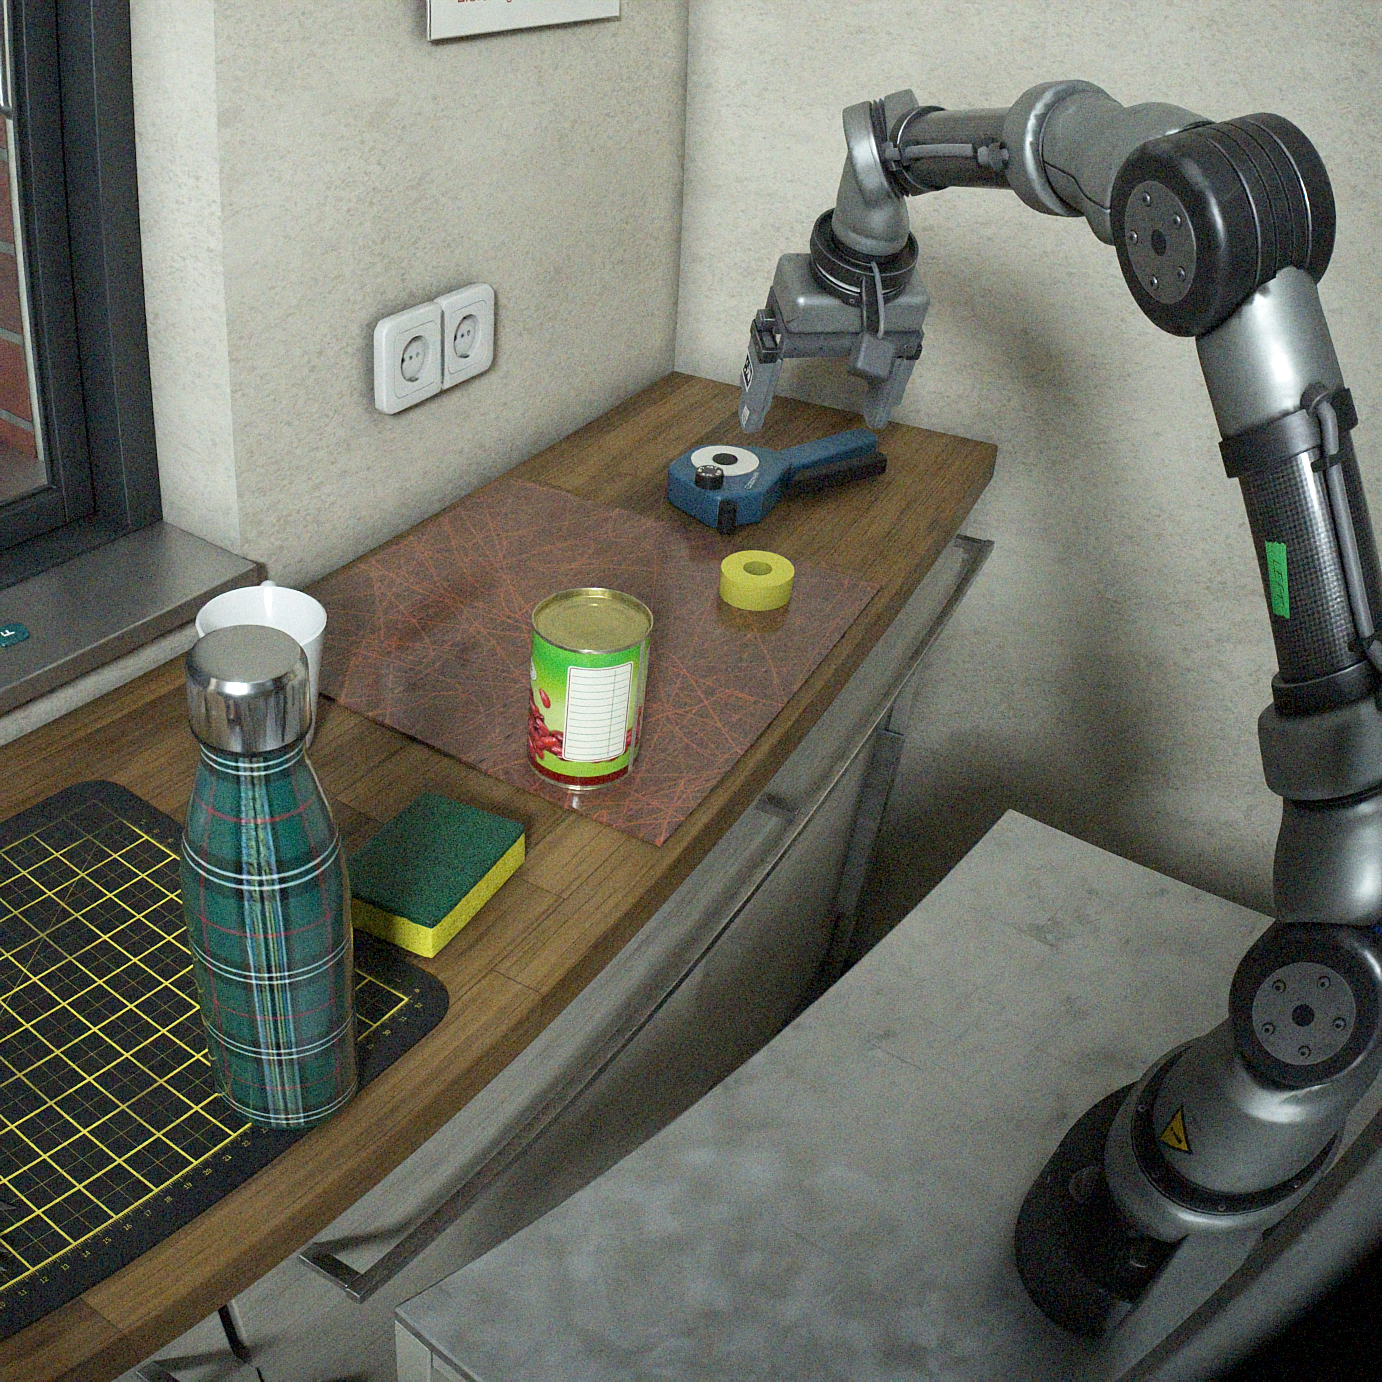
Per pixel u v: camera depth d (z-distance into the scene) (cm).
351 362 102.3
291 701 43.3
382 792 74.6
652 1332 38.7
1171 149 38.9
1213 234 36.9
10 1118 46.7
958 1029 55.5
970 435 126.2
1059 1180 39.3
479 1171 52.5
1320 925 30.5
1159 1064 40.1
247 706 42.5
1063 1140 41.8
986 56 117.7
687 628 92.2
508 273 118.0
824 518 109.1
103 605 87.3
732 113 137.8
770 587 93.4
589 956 60.7
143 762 77.0
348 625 93.9
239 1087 47.1
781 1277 40.9
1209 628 110.1
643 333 141.3
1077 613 120.5
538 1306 41.0
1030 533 123.1
